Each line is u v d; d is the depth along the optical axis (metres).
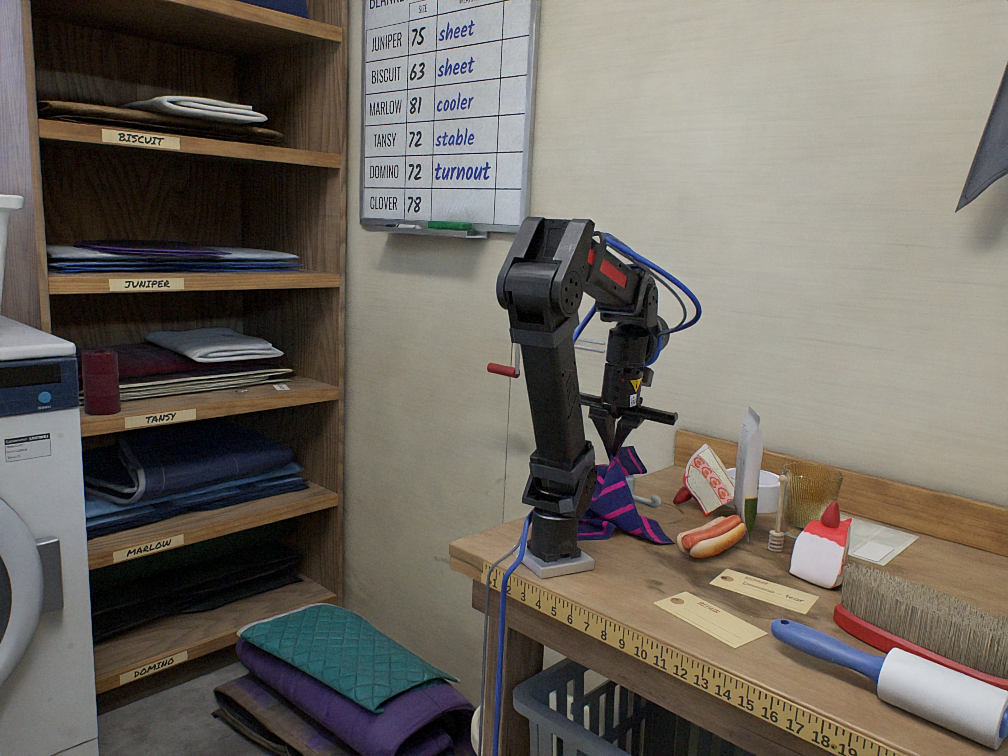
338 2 2.056
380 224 2.056
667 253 1.494
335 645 1.836
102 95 2.167
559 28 1.612
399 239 2.034
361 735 1.630
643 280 1.073
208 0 1.799
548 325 0.894
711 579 1.019
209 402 1.989
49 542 1.448
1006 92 1.044
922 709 0.726
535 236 0.953
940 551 1.152
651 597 0.961
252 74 2.382
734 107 1.371
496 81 1.728
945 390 1.189
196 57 2.332
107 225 2.233
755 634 0.882
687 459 1.492
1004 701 0.689
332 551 2.361
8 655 1.409
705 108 1.409
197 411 1.949
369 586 2.298
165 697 2.029
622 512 1.141
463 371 1.921
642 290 1.078
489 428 1.880
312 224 2.248
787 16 1.292
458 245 1.885
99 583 2.040
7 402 1.380
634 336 1.118
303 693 1.763
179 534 1.970
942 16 1.139
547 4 1.626
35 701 1.507
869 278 1.247
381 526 2.225
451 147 1.847
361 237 2.144
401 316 2.063
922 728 0.727
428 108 1.887
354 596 2.358
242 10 1.860
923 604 0.831
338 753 1.700
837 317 1.288
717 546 1.075
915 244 1.196
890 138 1.204
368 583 2.300
